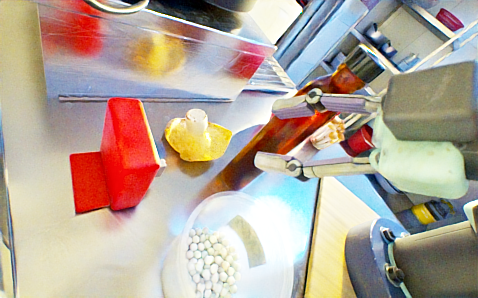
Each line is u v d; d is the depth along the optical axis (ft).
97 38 0.672
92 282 0.549
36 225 0.556
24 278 0.494
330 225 1.107
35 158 0.640
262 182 1.082
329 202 1.218
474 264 0.734
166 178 0.822
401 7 6.745
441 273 0.796
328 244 1.020
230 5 0.913
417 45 6.624
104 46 0.703
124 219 0.669
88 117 0.800
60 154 0.681
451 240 0.817
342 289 0.908
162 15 0.708
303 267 0.914
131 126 0.555
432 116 0.238
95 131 0.783
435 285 0.805
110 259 0.595
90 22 0.626
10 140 0.633
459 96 0.226
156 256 0.656
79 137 0.741
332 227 1.106
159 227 0.708
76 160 0.670
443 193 0.302
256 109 1.460
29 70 0.787
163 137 0.925
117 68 0.792
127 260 0.613
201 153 0.881
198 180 0.892
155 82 0.936
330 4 5.572
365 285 0.901
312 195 1.233
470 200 4.809
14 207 0.554
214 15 0.940
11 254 0.510
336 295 0.875
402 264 0.907
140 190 0.604
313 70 7.632
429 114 0.240
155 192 0.769
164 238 0.697
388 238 1.017
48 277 0.515
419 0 5.699
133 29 0.701
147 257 0.642
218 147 0.972
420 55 6.603
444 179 0.266
